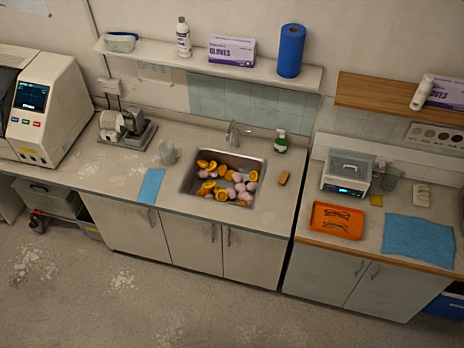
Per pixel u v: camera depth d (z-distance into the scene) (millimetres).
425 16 1597
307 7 1698
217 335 2550
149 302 2682
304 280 2382
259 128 2327
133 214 2302
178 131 2423
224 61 1897
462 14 1554
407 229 1996
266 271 2426
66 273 2810
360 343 2520
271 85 2077
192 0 1816
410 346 2509
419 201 2065
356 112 2057
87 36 2151
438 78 1671
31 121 2059
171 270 2825
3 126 2071
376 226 2012
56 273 2810
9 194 2949
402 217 2037
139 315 2628
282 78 1846
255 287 2747
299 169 2240
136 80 2312
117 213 2348
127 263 2858
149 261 2867
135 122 2250
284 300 2691
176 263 2710
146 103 2444
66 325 2588
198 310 2649
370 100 1765
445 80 1663
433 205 2090
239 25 1852
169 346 2508
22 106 2066
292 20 1762
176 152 2318
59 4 2034
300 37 1678
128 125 2235
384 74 1850
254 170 2355
